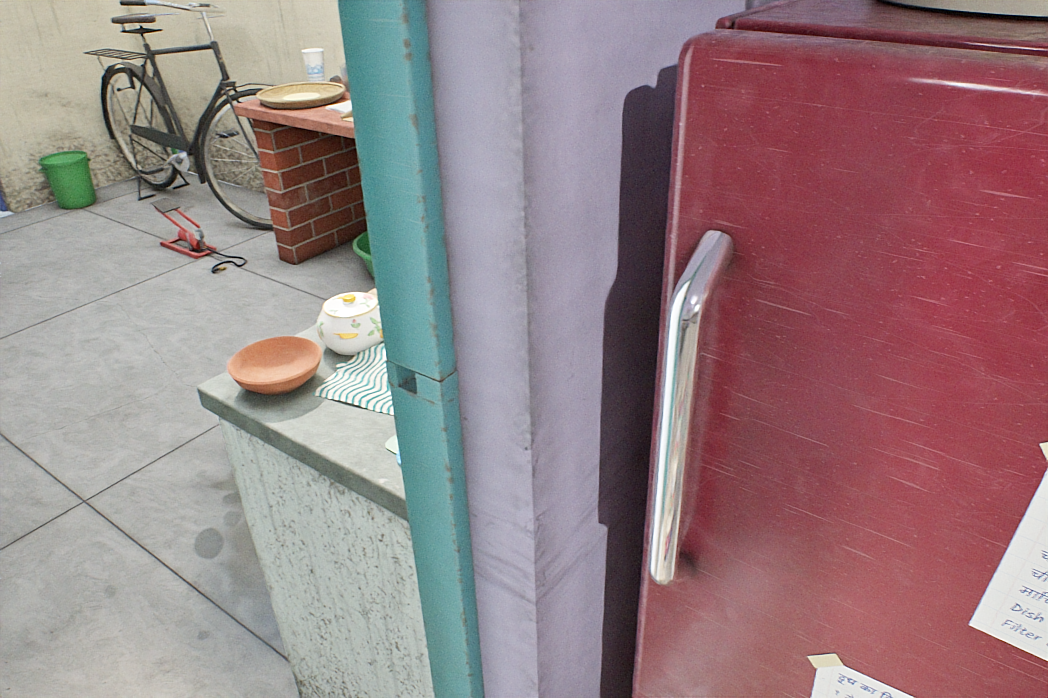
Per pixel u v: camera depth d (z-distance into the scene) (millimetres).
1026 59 348
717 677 633
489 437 620
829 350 448
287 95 3165
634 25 543
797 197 420
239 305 3063
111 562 1867
